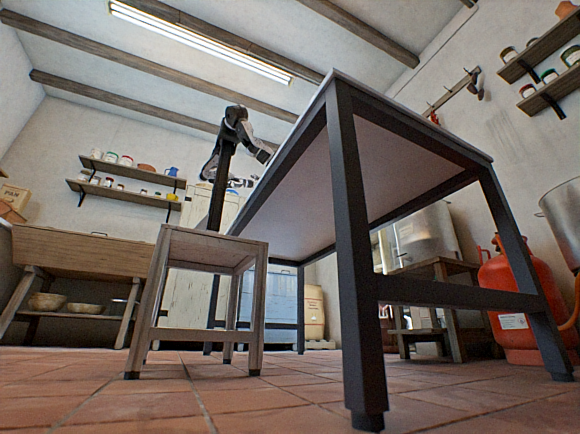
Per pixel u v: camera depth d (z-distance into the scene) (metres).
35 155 2.433
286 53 2.352
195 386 0.599
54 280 2.038
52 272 1.921
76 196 2.461
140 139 3.011
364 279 0.411
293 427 0.336
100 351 1.517
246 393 0.539
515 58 1.370
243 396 0.511
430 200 1.112
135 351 0.674
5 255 1.786
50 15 2.007
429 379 0.708
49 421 0.318
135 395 0.482
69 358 1.058
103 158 2.728
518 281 0.742
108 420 0.336
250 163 3.605
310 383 0.671
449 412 0.392
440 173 1.006
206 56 2.373
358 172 0.516
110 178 2.556
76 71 2.476
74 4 1.943
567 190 0.855
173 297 2.004
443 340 1.553
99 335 2.115
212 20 2.084
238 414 0.389
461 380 0.675
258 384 0.650
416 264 1.433
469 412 0.394
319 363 1.212
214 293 1.743
